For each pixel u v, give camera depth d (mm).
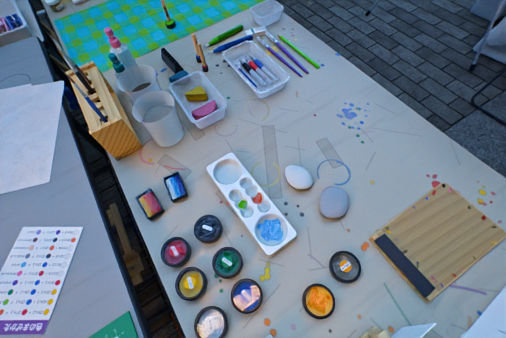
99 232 431
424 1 1913
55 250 420
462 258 410
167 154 548
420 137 528
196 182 511
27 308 381
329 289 398
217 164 515
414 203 458
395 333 361
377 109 570
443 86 1509
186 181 513
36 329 367
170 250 433
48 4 832
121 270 399
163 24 780
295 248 437
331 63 650
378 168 500
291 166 496
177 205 489
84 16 829
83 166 499
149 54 716
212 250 444
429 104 1448
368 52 1688
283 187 493
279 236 445
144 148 559
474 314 377
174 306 405
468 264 406
